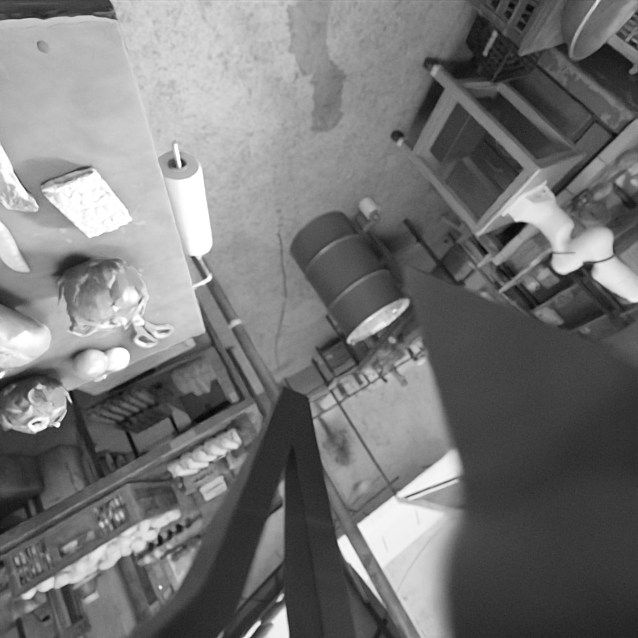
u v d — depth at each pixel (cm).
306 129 150.6
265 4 102.4
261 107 130.0
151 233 49.6
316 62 126.8
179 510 178.6
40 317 51.5
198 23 97.5
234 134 133.4
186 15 94.5
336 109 150.4
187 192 55.1
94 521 118.4
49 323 53.5
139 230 47.9
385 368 355.4
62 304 51.7
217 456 154.1
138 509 122.2
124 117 35.0
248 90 121.7
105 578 258.7
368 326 218.3
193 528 180.3
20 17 25.7
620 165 161.2
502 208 150.7
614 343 318.8
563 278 330.8
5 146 31.6
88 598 150.2
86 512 118.5
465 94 145.3
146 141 38.2
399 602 99.6
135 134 36.9
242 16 101.8
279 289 270.0
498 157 210.9
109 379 172.6
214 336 141.9
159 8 90.2
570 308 338.4
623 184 210.0
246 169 151.1
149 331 69.0
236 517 8.3
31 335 44.9
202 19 97.2
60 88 30.3
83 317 44.7
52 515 110.7
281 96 130.7
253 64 115.1
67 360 64.1
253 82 120.2
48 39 27.3
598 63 163.2
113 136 35.9
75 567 115.0
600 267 143.7
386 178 219.7
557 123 175.9
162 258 55.1
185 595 7.6
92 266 44.5
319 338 463.8
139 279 48.1
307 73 128.6
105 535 117.4
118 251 49.0
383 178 217.7
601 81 157.0
